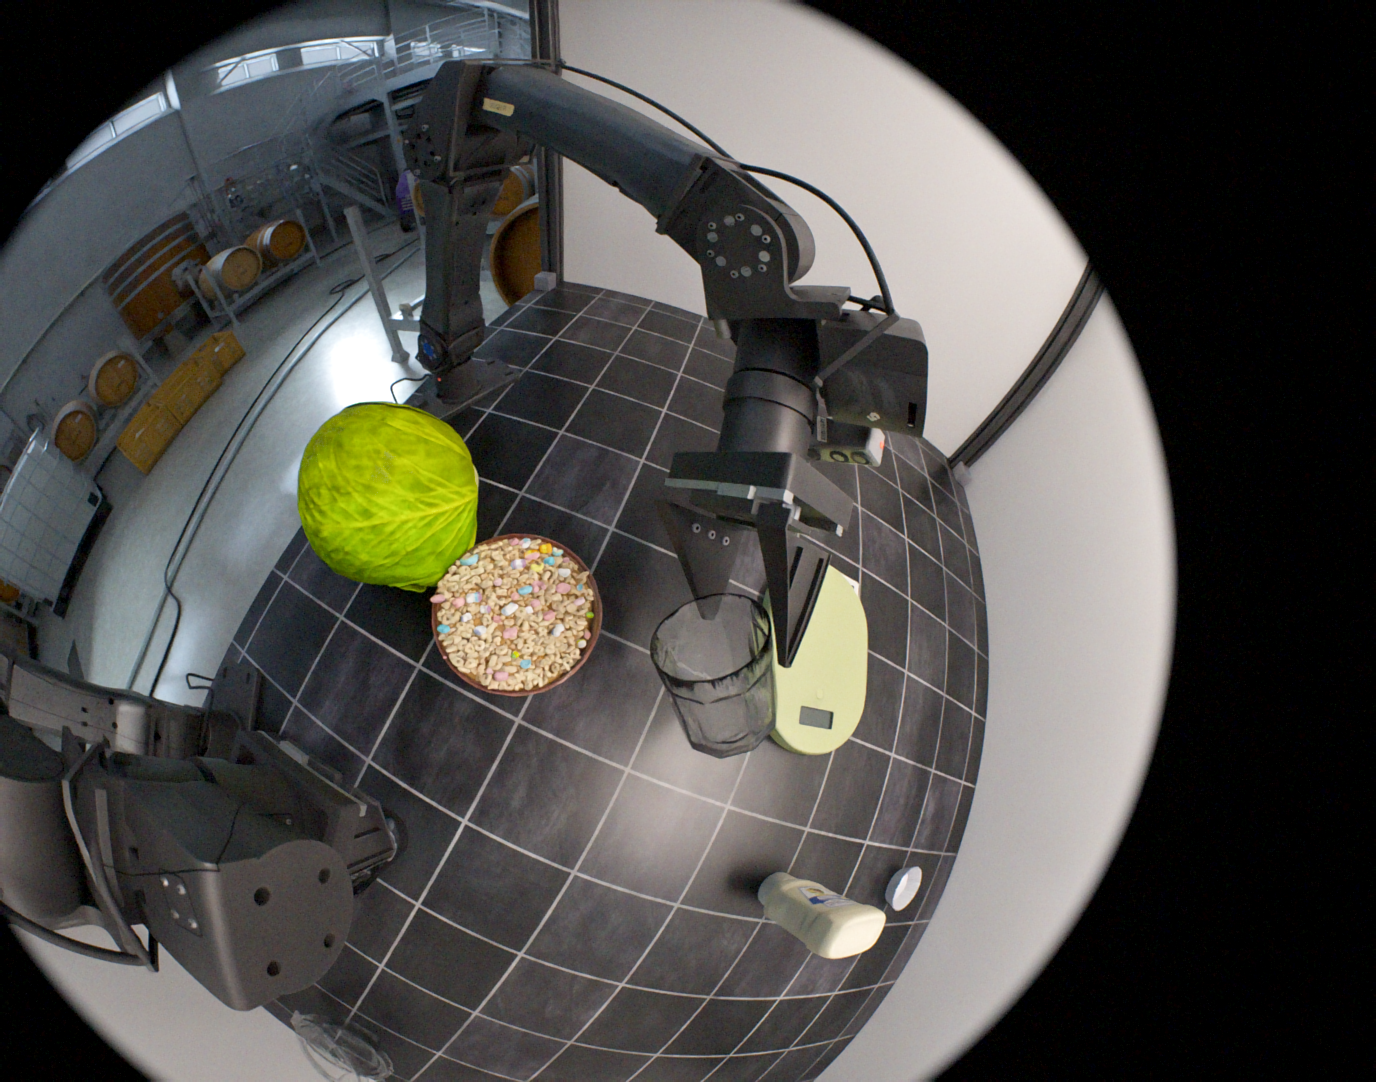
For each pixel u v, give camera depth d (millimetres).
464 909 255
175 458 1781
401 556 284
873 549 387
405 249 3007
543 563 325
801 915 161
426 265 275
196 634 1234
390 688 345
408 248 3014
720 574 248
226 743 279
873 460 163
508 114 96
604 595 377
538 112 90
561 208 495
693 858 268
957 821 210
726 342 570
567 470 441
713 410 485
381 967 217
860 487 429
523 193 2005
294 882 66
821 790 279
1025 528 242
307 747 319
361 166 4292
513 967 226
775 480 143
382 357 1908
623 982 212
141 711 171
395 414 267
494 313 2048
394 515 261
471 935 242
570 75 192
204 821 61
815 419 163
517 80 69
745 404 169
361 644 364
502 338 571
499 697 340
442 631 293
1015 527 271
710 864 263
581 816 293
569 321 591
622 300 633
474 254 267
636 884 262
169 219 1268
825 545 391
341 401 1755
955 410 382
